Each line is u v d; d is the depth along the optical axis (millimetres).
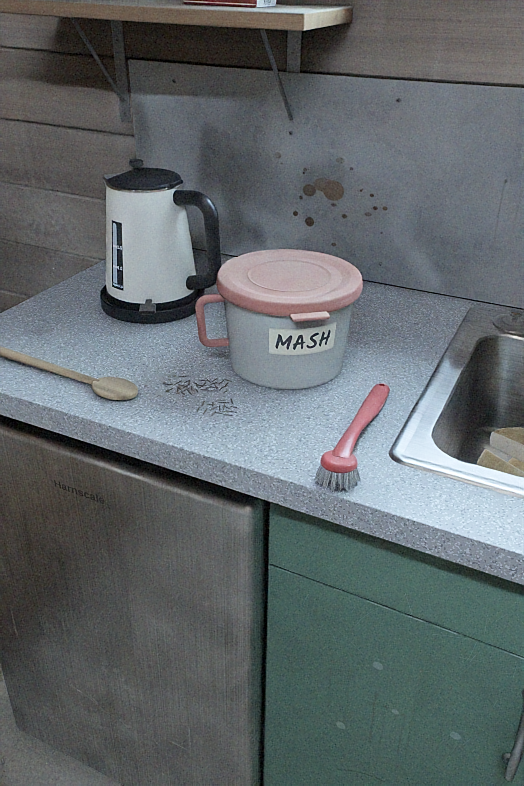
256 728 1118
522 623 807
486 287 1233
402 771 1034
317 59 1183
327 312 915
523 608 797
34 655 1290
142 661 1136
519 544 727
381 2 1102
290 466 834
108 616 1118
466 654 869
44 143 1516
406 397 971
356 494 791
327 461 784
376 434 893
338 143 1229
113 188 1089
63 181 1542
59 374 1006
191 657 1068
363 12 1119
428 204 1210
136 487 937
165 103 1340
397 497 788
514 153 1114
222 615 985
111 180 1096
